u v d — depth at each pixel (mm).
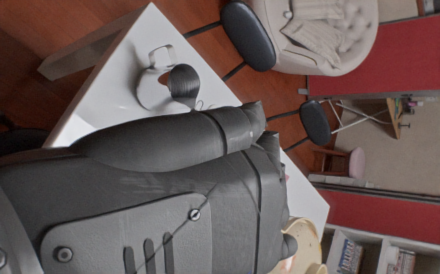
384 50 2209
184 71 598
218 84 780
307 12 1630
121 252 61
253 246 90
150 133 76
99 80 536
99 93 537
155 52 628
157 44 631
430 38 1991
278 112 2352
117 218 62
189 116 84
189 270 74
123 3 1318
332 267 2272
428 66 2018
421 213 1670
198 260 76
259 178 87
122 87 573
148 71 577
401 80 2151
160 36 636
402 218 1809
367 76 2318
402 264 2094
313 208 1248
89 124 525
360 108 3213
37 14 1045
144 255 65
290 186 1086
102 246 59
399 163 2643
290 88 2491
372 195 1766
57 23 1103
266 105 2221
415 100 2834
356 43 1822
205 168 81
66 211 58
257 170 88
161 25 637
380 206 1821
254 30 953
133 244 63
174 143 77
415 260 2139
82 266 56
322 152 2974
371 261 2326
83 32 1186
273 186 92
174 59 542
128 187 68
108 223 61
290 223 717
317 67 1588
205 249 77
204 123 84
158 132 77
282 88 2392
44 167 61
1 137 629
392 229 1977
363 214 2000
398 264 2110
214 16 1778
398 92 2172
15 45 996
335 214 2194
